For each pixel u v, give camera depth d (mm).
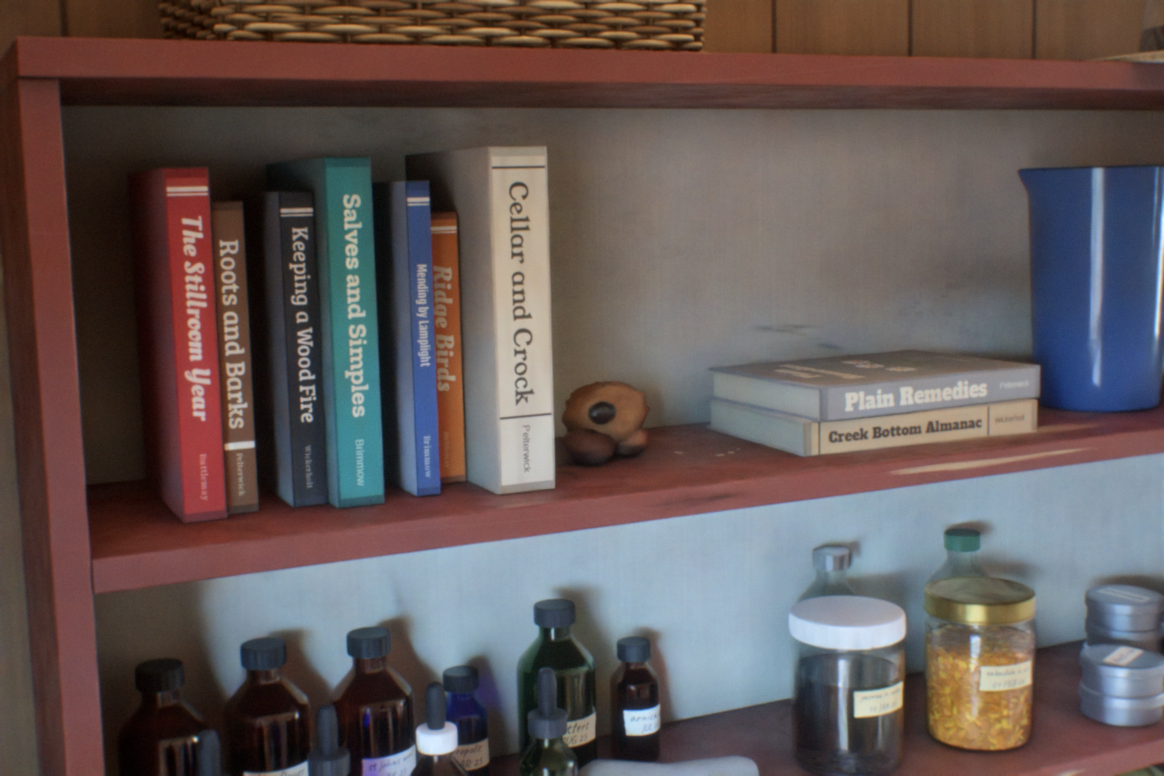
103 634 1016
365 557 857
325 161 877
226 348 882
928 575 1328
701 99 1059
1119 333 1190
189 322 860
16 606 998
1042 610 1392
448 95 955
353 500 905
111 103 955
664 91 966
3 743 1003
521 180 916
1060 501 1388
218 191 1020
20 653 1002
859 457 1035
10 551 993
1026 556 1377
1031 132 1328
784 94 1025
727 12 1190
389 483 981
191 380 864
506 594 1147
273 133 1032
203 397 868
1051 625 1399
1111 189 1172
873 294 1270
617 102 1071
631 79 892
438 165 989
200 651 1047
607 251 1155
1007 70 1016
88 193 983
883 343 1280
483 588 1138
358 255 891
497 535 892
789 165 1220
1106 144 1368
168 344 874
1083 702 1217
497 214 911
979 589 1166
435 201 1000
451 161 966
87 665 792
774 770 1116
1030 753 1138
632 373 1176
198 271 859
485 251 922
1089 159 1361
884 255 1271
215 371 869
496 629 1146
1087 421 1167
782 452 1061
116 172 989
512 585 1148
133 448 1012
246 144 1025
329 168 878
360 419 902
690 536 1214
